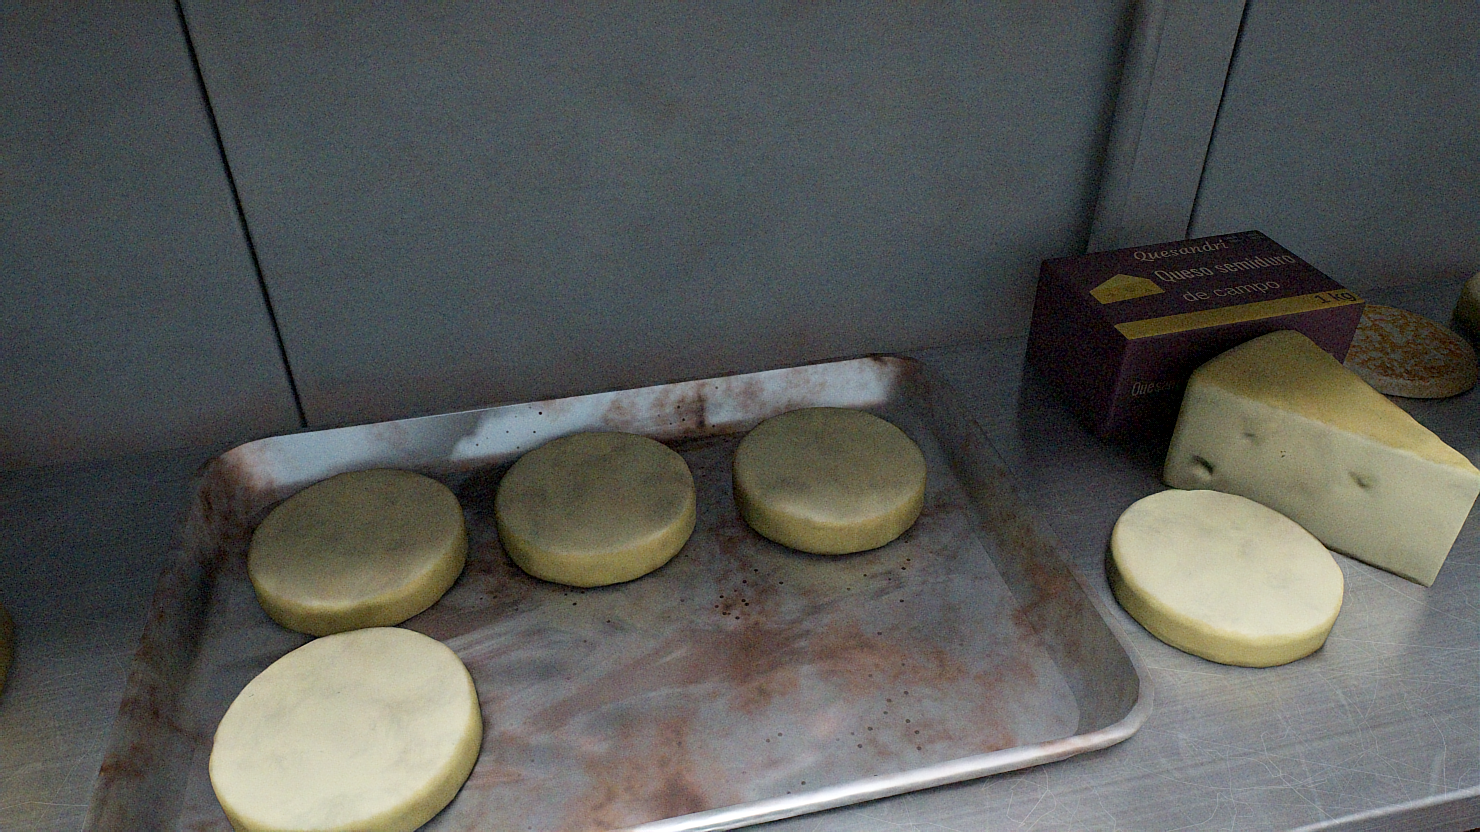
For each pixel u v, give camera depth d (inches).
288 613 18.57
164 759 16.51
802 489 20.69
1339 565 20.18
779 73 23.84
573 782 16.40
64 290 23.04
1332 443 19.52
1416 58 27.36
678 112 23.83
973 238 27.46
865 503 20.34
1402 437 19.02
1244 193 28.57
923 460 21.43
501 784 16.38
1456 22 27.01
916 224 26.85
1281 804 16.02
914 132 25.40
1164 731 17.12
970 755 16.72
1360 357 25.45
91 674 18.33
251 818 14.97
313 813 14.99
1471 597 19.47
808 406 24.18
